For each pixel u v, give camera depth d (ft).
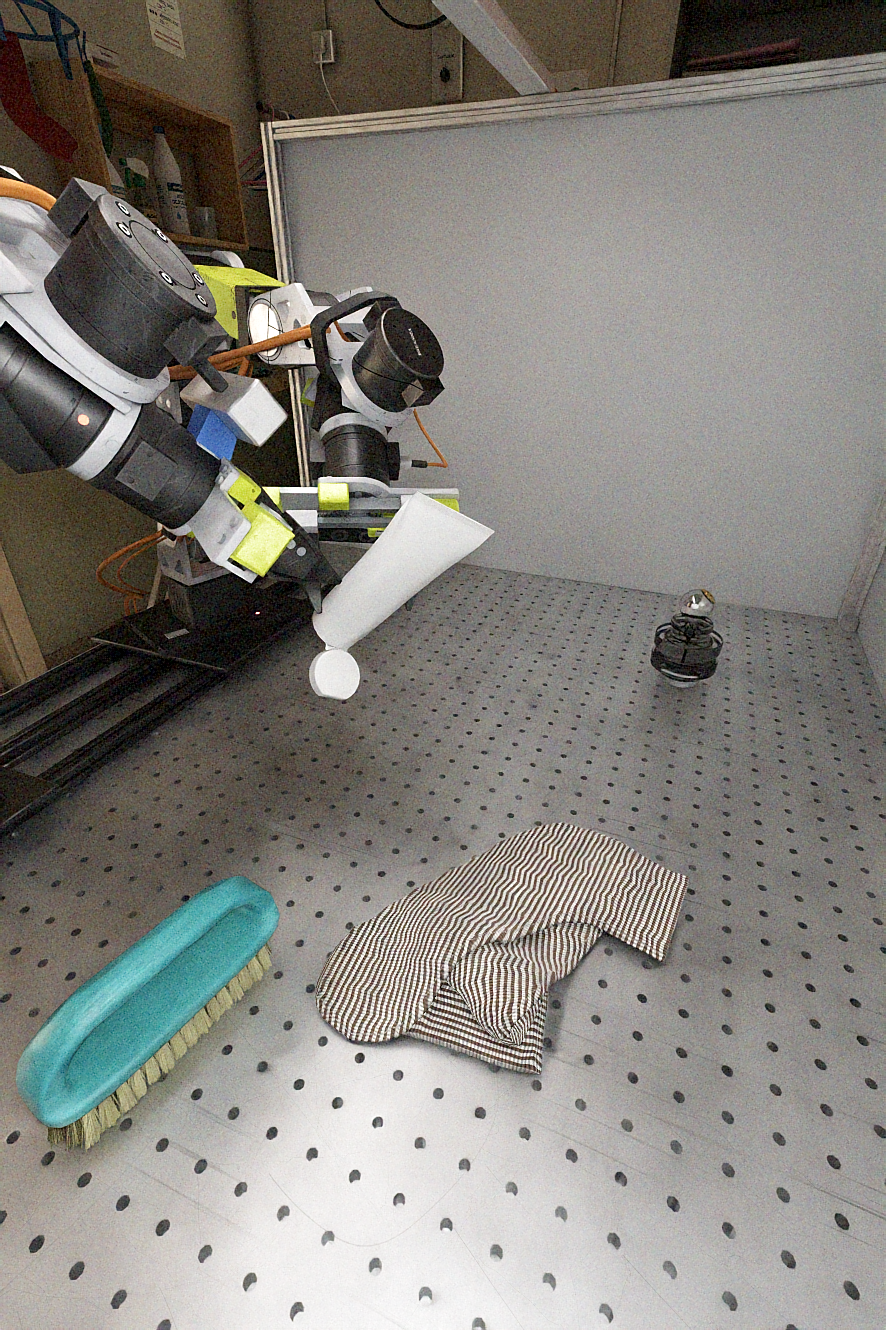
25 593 6.378
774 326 2.531
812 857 1.661
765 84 2.190
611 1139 1.095
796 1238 0.989
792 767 1.987
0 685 6.619
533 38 6.824
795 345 2.534
